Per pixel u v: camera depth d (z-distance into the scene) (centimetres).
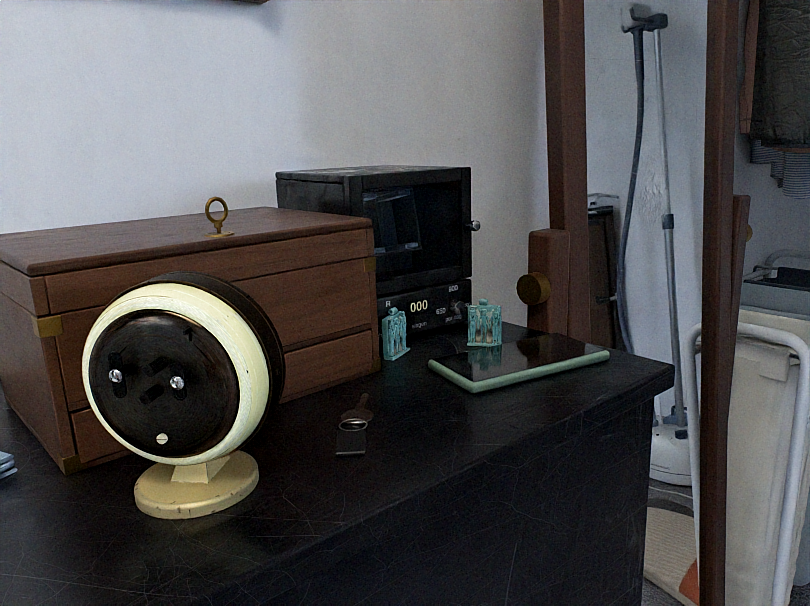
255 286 48.2
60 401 40.5
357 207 60.2
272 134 75.9
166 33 66.4
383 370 58.1
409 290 66.3
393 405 50.5
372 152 85.6
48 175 61.8
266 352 36.0
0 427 49.1
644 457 58.9
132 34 64.4
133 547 33.9
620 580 60.0
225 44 70.5
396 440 44.7
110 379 34.1
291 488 39.0
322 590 36.5
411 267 77.8
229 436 35.8
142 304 34.5
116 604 29.8
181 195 70.2
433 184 71.9
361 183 60.0
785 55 114.0
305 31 76.3
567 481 51.2
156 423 35.7
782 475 110.9
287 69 75.7
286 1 74.2
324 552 34.5
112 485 40.2
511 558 48.0
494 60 97.1
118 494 39.1
